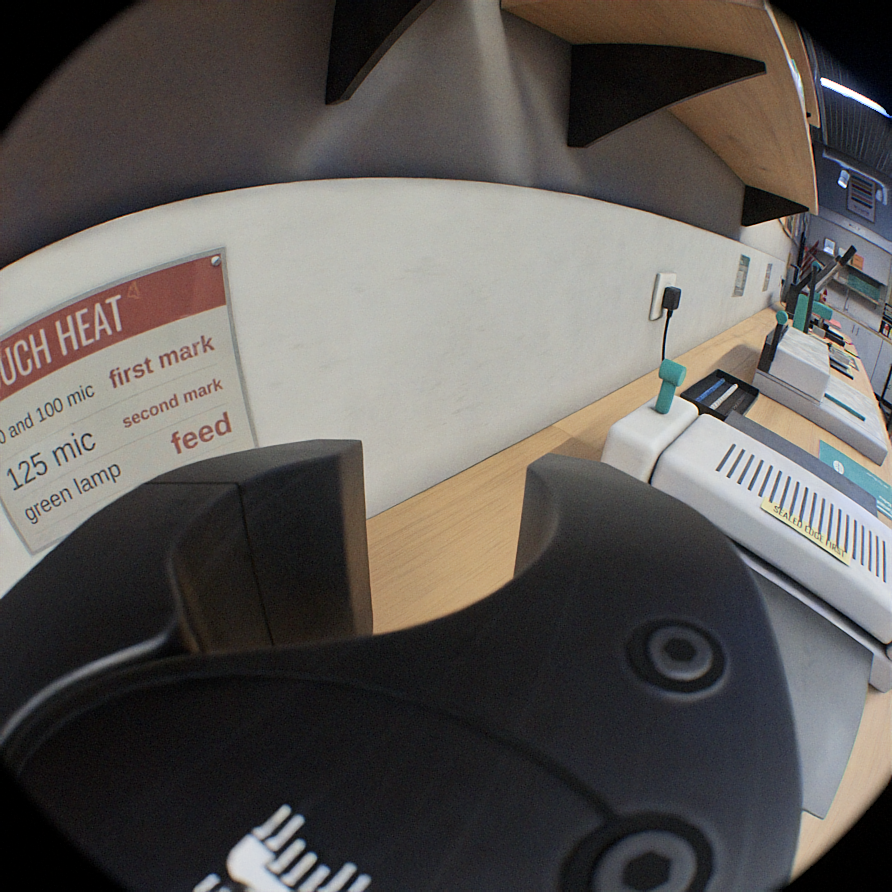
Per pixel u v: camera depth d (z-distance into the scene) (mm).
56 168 109
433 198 290
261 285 239
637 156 457
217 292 220
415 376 368
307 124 210
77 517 202
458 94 263
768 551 289
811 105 476
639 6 156
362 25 151
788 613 256
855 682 180
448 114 269
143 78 115
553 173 377
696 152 572
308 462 69
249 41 143
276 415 292
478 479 469
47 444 171
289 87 184
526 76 287
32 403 155
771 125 309
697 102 357
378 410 357
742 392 724
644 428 381
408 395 373
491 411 466
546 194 364
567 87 322
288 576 67
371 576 352
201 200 183
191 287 207
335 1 153
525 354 461
